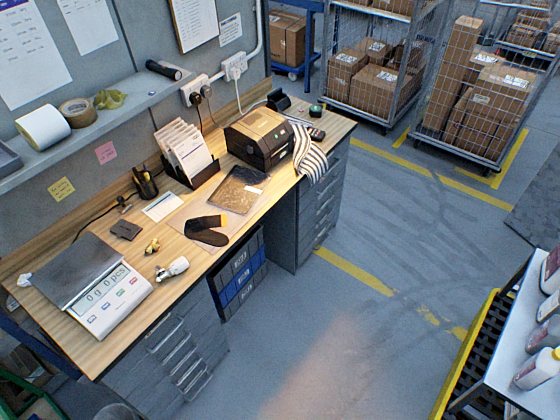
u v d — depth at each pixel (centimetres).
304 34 364.2
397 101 291.3
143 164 155.9
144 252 143.8
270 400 192.0
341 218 269.0
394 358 204.3
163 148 159.8
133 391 140.1
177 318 141.6
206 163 166.0
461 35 245.1
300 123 190.1
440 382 195.9
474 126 270.0
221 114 191.7
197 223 149.4
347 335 213.2
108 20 124.2
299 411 188.4
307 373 200.2
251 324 218.6
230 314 218.4
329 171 188.8
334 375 199.2
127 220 152.3
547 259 155.5
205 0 148.9
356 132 332.4
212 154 167.8
